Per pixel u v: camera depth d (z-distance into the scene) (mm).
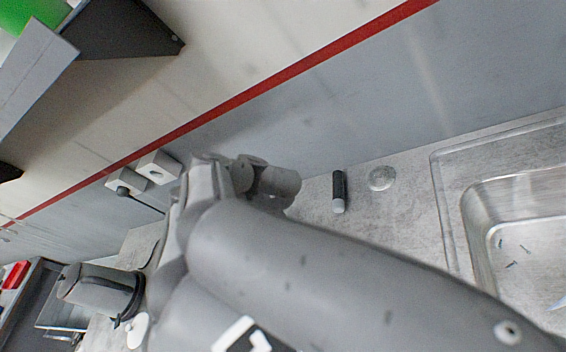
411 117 617
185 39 533
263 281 52
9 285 2133
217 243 56
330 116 644
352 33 486
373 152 724
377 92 576
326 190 784
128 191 939
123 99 681
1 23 355
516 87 529
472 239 559
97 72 624
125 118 736
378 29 475
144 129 762
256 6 469
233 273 54
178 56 565
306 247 53
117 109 712
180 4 482
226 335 56
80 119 762
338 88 580
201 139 767
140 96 666
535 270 586
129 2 473
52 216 1389
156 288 70
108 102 696
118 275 1034
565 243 579
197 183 83
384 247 55
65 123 784
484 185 570
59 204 1255
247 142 754
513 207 608
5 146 919
